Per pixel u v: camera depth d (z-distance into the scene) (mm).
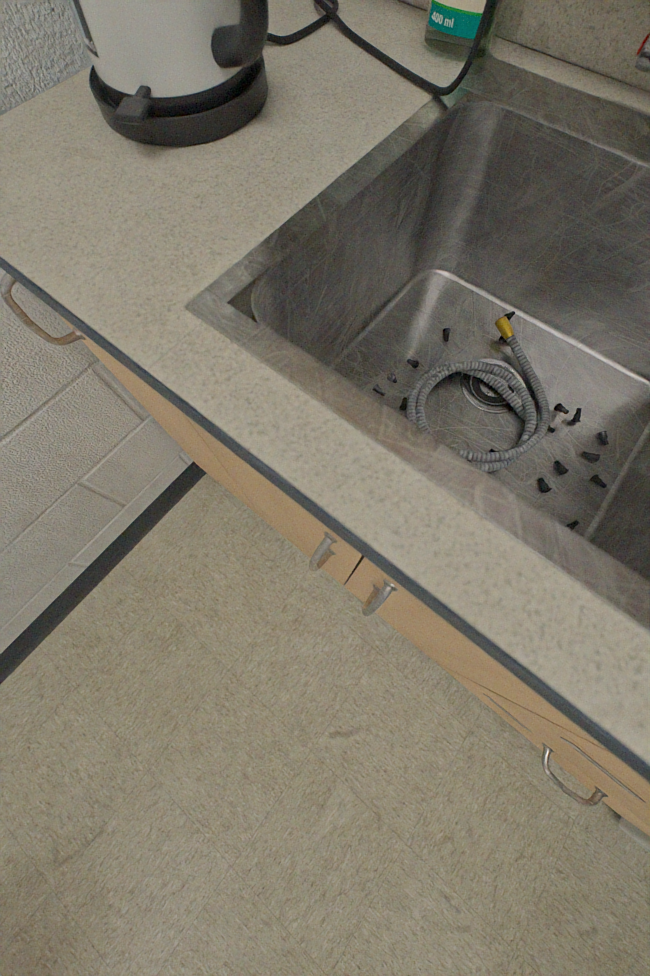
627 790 441
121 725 966
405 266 499
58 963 812
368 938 821
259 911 838
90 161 352
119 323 285
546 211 416
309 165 347
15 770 934
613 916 830
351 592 968
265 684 995
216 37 309
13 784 924
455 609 211
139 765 935
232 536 1135
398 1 453
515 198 426
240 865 866
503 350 498
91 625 1050
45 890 854
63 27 390
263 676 1002
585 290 448
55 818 900
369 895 846
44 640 1038
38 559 839
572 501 425
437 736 951
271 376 267
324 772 927
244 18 281
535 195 412
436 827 887
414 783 917
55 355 591
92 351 609
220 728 961
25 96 398
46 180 343
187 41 306
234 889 852
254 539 1131
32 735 960
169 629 1045
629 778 381
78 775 929
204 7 298
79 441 732
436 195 448
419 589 216
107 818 899
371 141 359
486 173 426
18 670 1012
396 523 228
